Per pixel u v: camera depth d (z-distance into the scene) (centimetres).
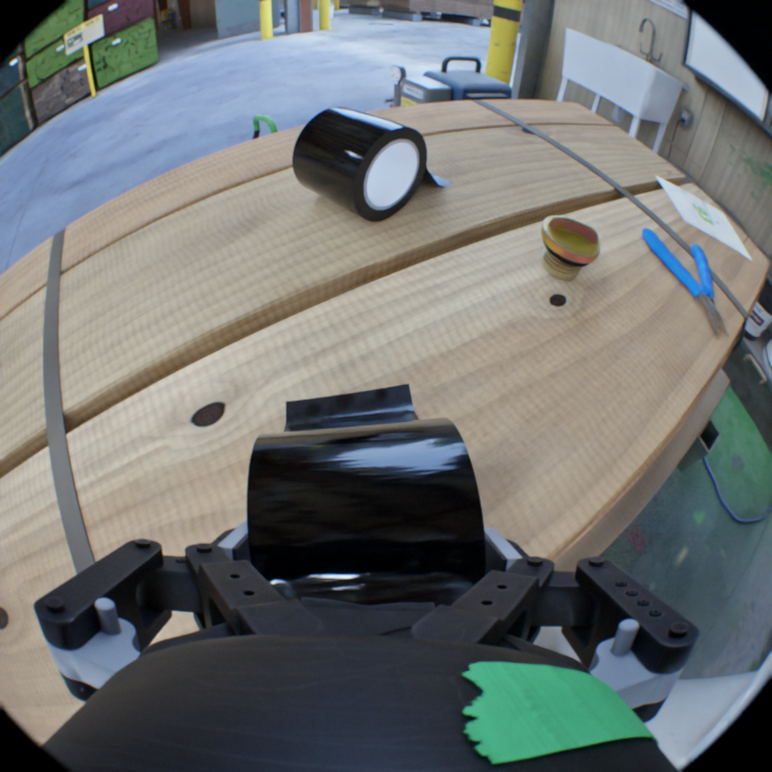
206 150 180.6
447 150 42.0
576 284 30.8
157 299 28.9
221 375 25.4
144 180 168.0
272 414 24.1
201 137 191.9
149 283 29.9
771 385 107.8
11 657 12.6
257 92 235.5
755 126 83.7
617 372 26.3
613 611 7.2
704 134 125.5
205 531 20.3
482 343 27.2
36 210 169.6
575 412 24.6
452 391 25.2
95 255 32.4
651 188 46.7
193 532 20.2
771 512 82.2
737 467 92.8
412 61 291.9
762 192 107.7
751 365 116.0
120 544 19.3
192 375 25.4
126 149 197.1
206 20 731.3
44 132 303.6
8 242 154.6
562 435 23.7
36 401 23.8
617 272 32.1
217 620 8.1
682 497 89.4
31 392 24.2
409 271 30.5
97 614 5.9
